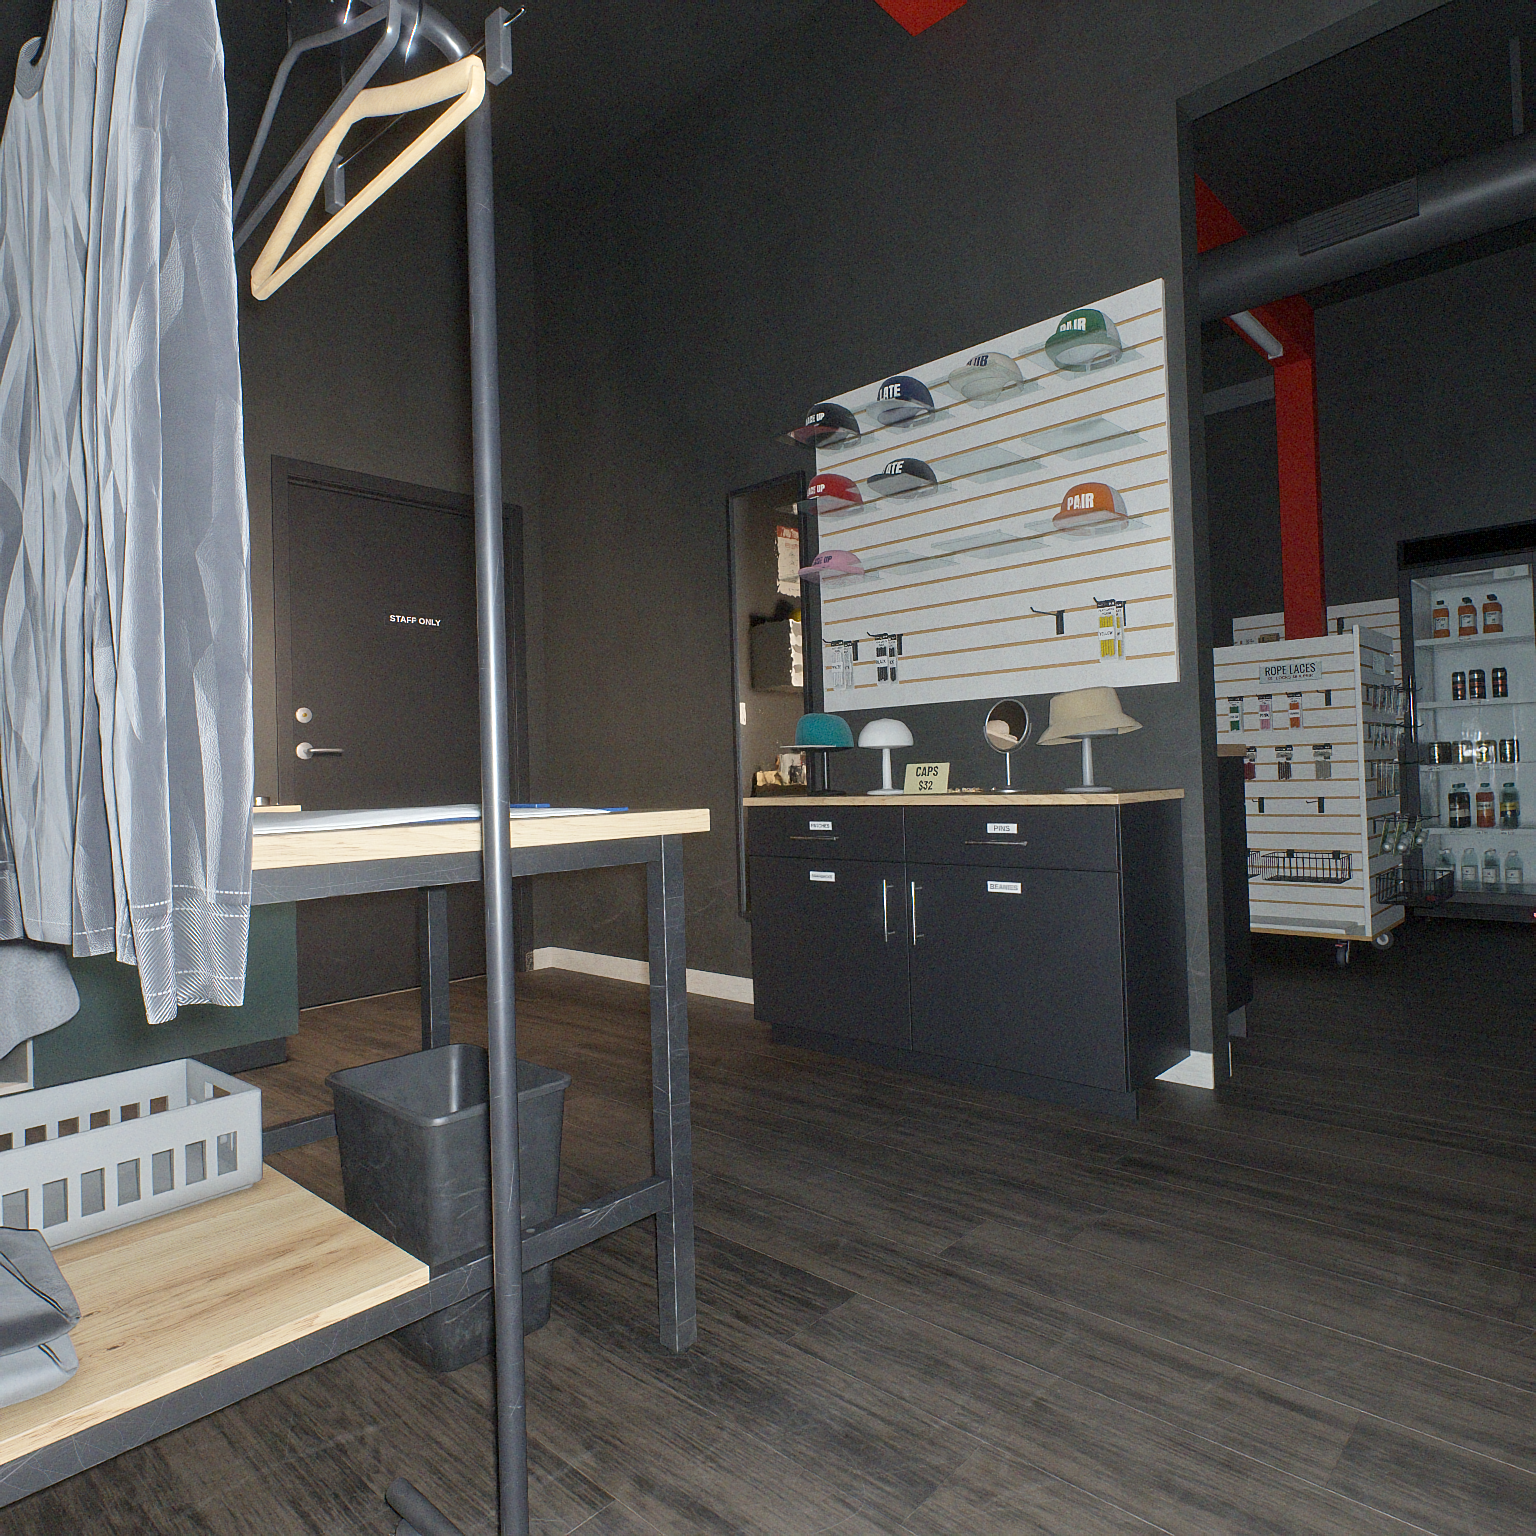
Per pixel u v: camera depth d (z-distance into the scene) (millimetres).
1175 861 2559
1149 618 2652
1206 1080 2570
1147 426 2653
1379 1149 2134
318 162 865
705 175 3838
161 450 515
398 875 1163
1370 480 5709
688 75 3766
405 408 4139
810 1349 1457
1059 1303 1561
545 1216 1534
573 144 4152
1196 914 2596
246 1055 3023
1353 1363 1383
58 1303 974
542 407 4591
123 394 531
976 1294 1596
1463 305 5402
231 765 536
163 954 510
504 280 4515
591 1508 1152
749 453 3688
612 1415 1320
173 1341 1025
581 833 1315
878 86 3273
